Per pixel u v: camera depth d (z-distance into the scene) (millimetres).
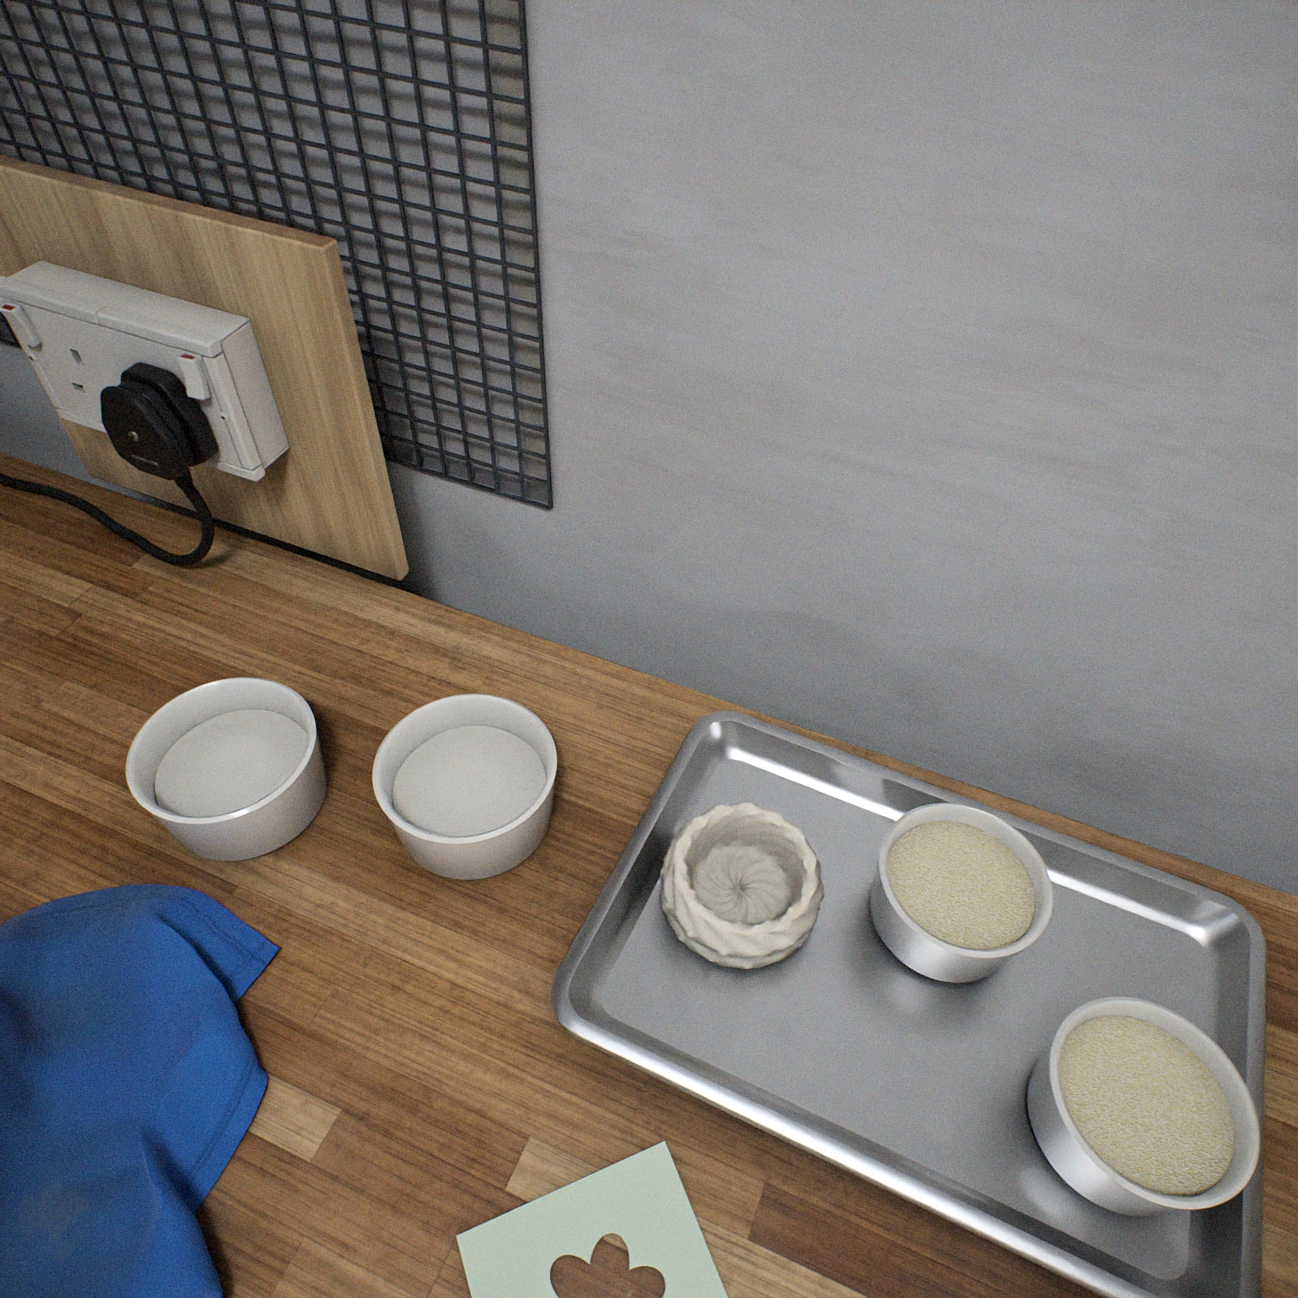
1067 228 382
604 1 386
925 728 627
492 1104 396
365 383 496
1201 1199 342
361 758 510
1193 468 433
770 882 459
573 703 542
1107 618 509
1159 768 568
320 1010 420
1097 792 604
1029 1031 425
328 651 560
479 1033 416
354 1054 408
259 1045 408
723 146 407
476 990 429
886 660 595
